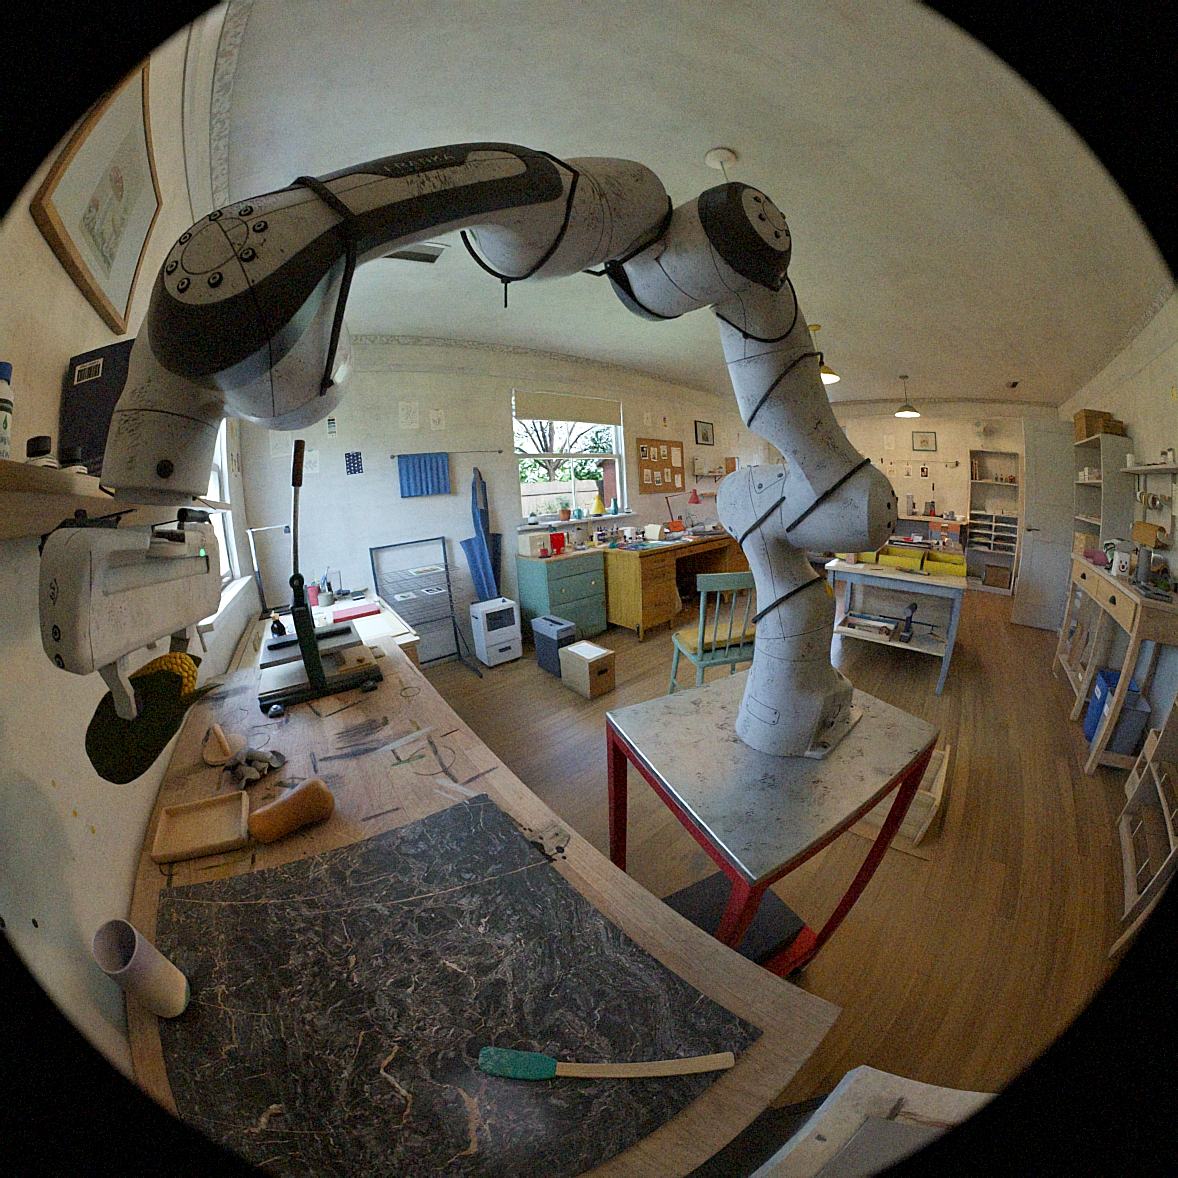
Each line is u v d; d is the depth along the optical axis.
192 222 0.470
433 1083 0.112
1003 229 0.529
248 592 1.749
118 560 0.124
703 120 0.658
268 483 2.038
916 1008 0.318
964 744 1.261
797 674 0.452
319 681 0.739
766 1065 0.112
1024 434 1.929
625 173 0.217
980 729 1.304
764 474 0.459
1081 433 1.248
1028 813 0.690
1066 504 1.678
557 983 0.220
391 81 0.412
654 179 0.235
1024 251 0.552
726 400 4.942
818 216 1.057
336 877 0.315
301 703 0.713
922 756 0.408
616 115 0.677
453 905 0.303
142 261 0.287
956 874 0.672
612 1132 0.076
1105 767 0.521
